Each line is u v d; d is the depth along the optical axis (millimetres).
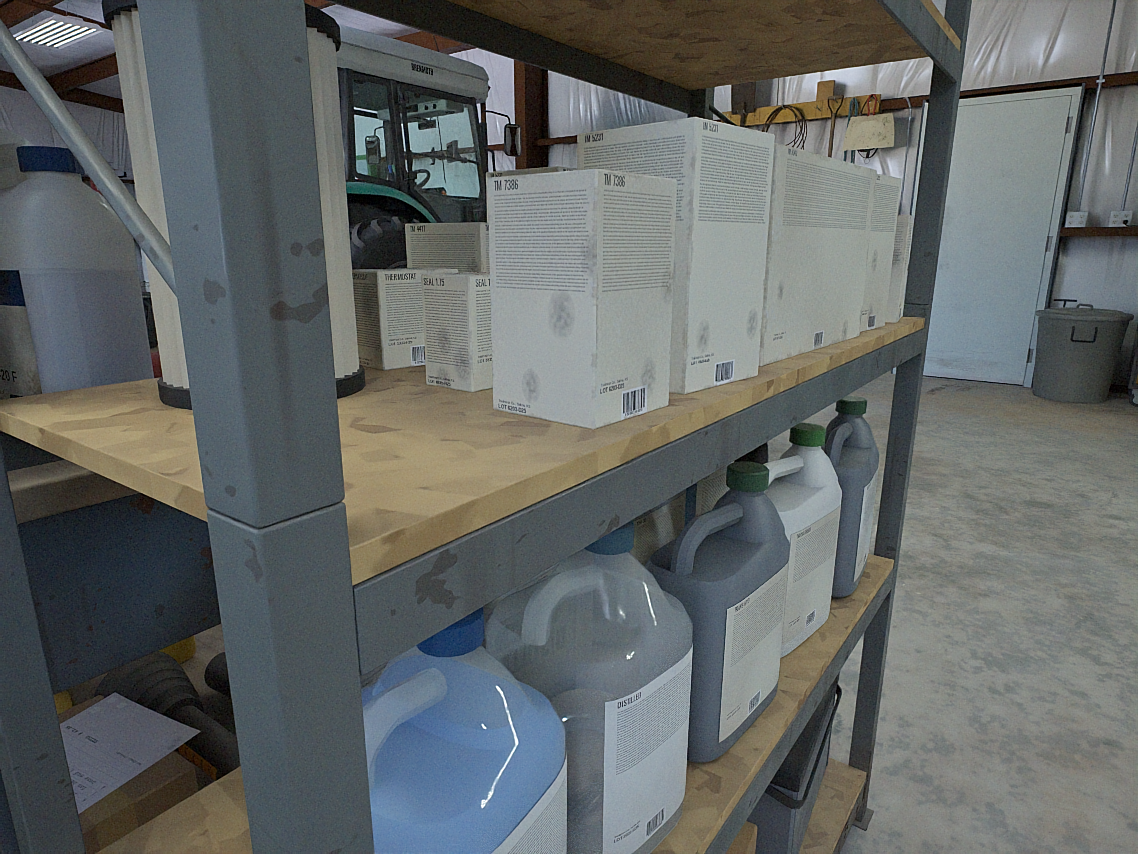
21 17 8216
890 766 1530
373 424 458
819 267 752
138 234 273
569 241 427
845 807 1263
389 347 653
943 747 1588
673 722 615
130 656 684
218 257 216
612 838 585
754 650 762
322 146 501
